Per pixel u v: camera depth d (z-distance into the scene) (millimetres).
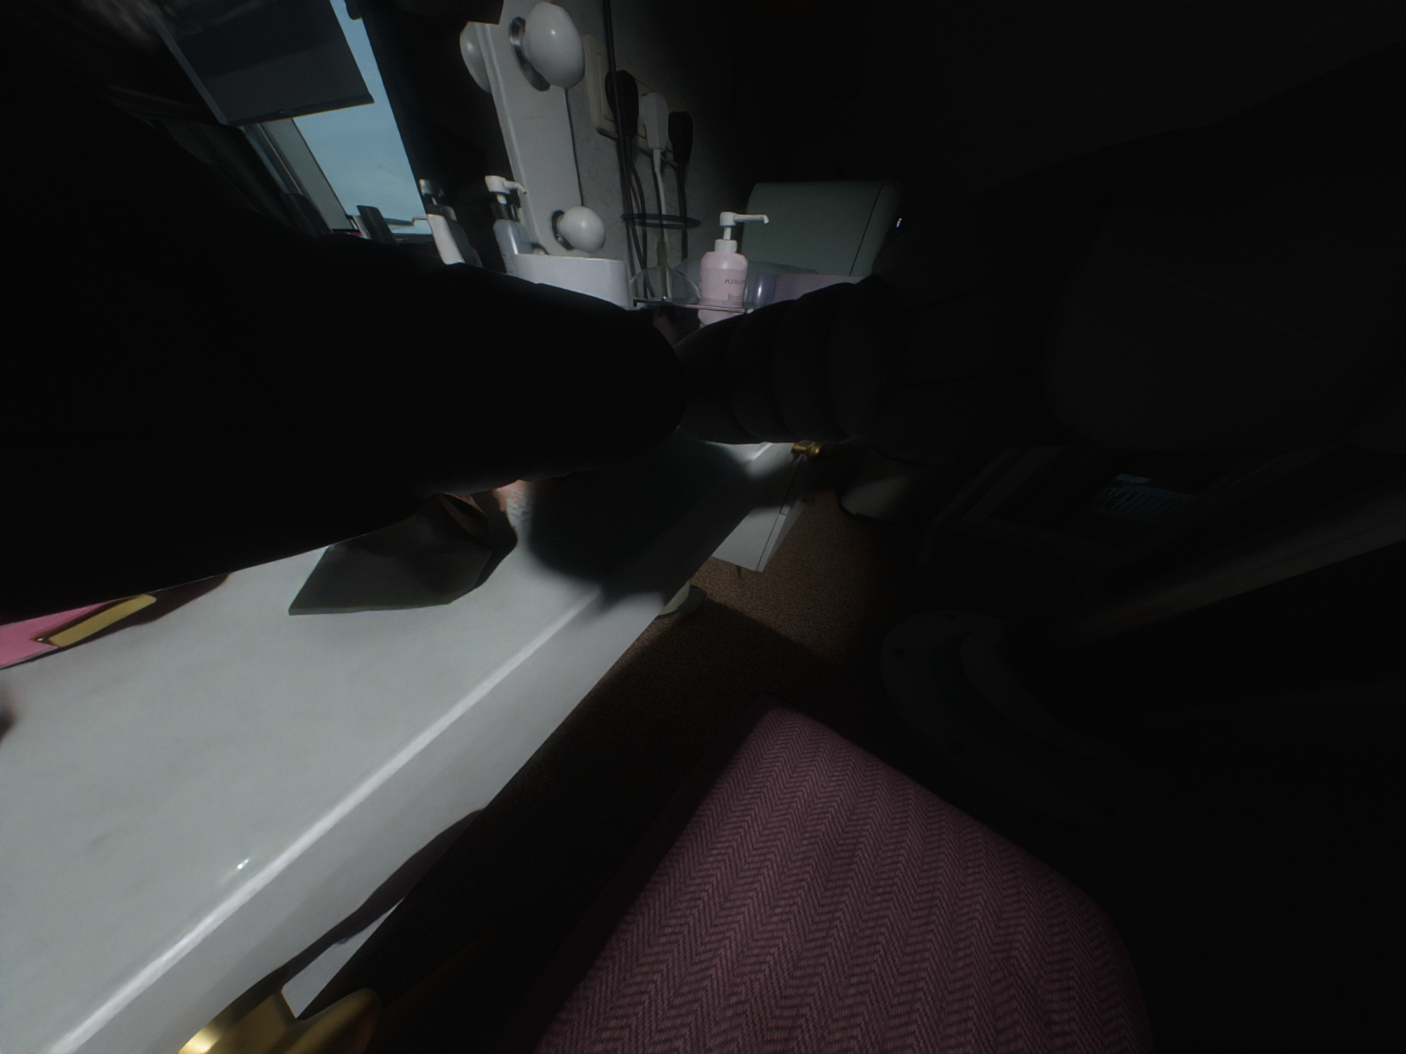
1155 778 589
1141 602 571
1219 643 489
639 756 613
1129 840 551
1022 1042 186
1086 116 640
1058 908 230
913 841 250
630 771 593
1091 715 581
